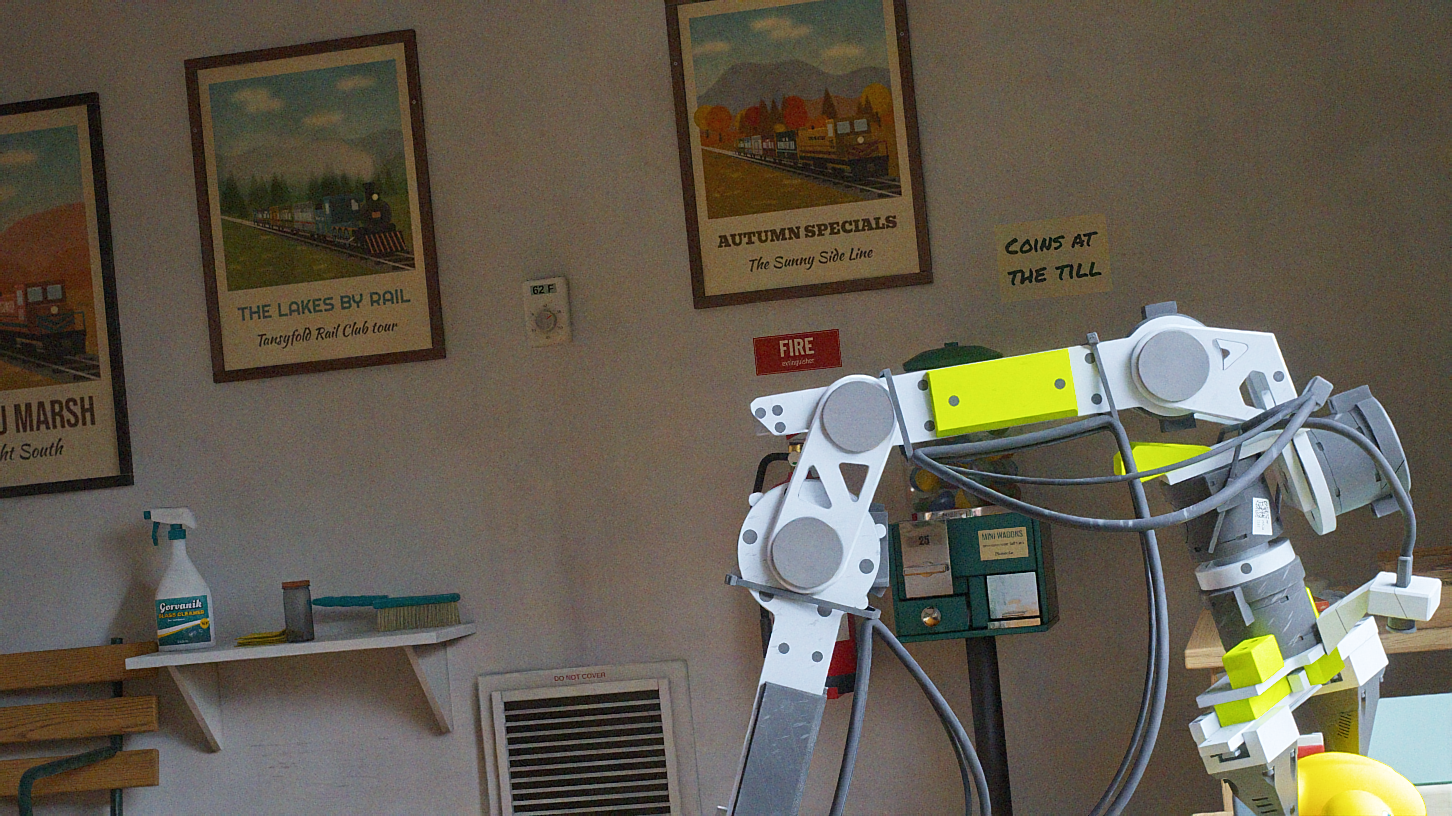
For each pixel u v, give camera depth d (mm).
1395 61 4588
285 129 5006
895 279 4752
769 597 1531
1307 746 2473
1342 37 4607
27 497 5122
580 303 4892
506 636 4920
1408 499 1538
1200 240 4657
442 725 4909
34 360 5113
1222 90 4649
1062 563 4706
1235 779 1500
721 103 4830
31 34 5122
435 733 4948
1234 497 1514
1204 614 3818
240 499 5030
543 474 4906
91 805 5092
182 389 5055
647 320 4865
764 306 4819
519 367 4916
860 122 4777
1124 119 4685
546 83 4906
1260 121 4636
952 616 4381
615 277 4878
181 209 5056
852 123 4780
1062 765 4705
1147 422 4675
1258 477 1533
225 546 5036
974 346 4477
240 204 5025
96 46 5094
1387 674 4588
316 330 4992
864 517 1524
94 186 5077
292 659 5008
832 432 1521
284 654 4757
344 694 4986
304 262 4998
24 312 5117
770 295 4800
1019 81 4724
